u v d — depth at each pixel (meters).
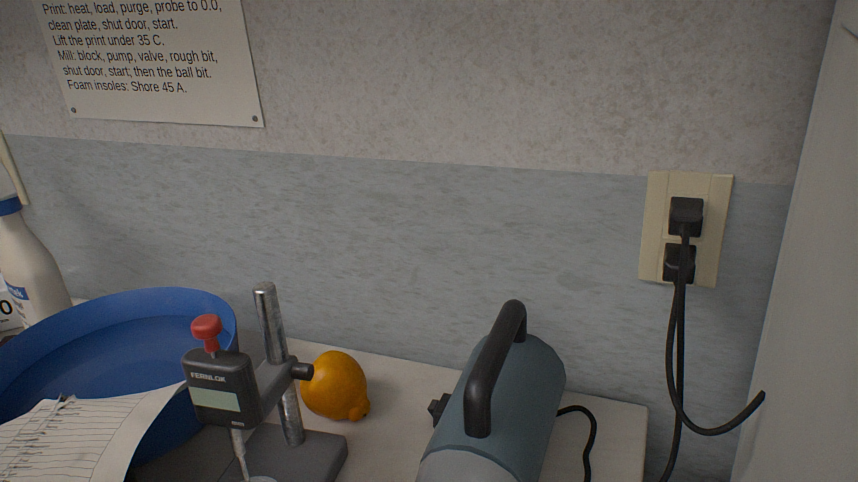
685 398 0.654
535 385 0.553
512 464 0.476
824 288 0.356
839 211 0.344
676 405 0.520
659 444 0.692
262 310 0.531
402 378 0.718
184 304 0.772
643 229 0.584
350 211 0.708
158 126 0.759
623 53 0.527
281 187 0.730
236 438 0.501
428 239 0.685
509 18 0.549
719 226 0.557
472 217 0.652
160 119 0.748
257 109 0.689
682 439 0.678
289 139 0.695
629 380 0.670
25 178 0.897
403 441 0.628
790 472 0.386
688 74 0.516
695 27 0.499
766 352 0.498
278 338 0.546
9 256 0.748
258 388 0.529
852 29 0.364
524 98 0.576
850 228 0.322
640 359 0.653
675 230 0.529
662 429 0.682
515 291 0.673
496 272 0.672
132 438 0.470
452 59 0.585
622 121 0.552
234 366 0.458
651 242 0.586
